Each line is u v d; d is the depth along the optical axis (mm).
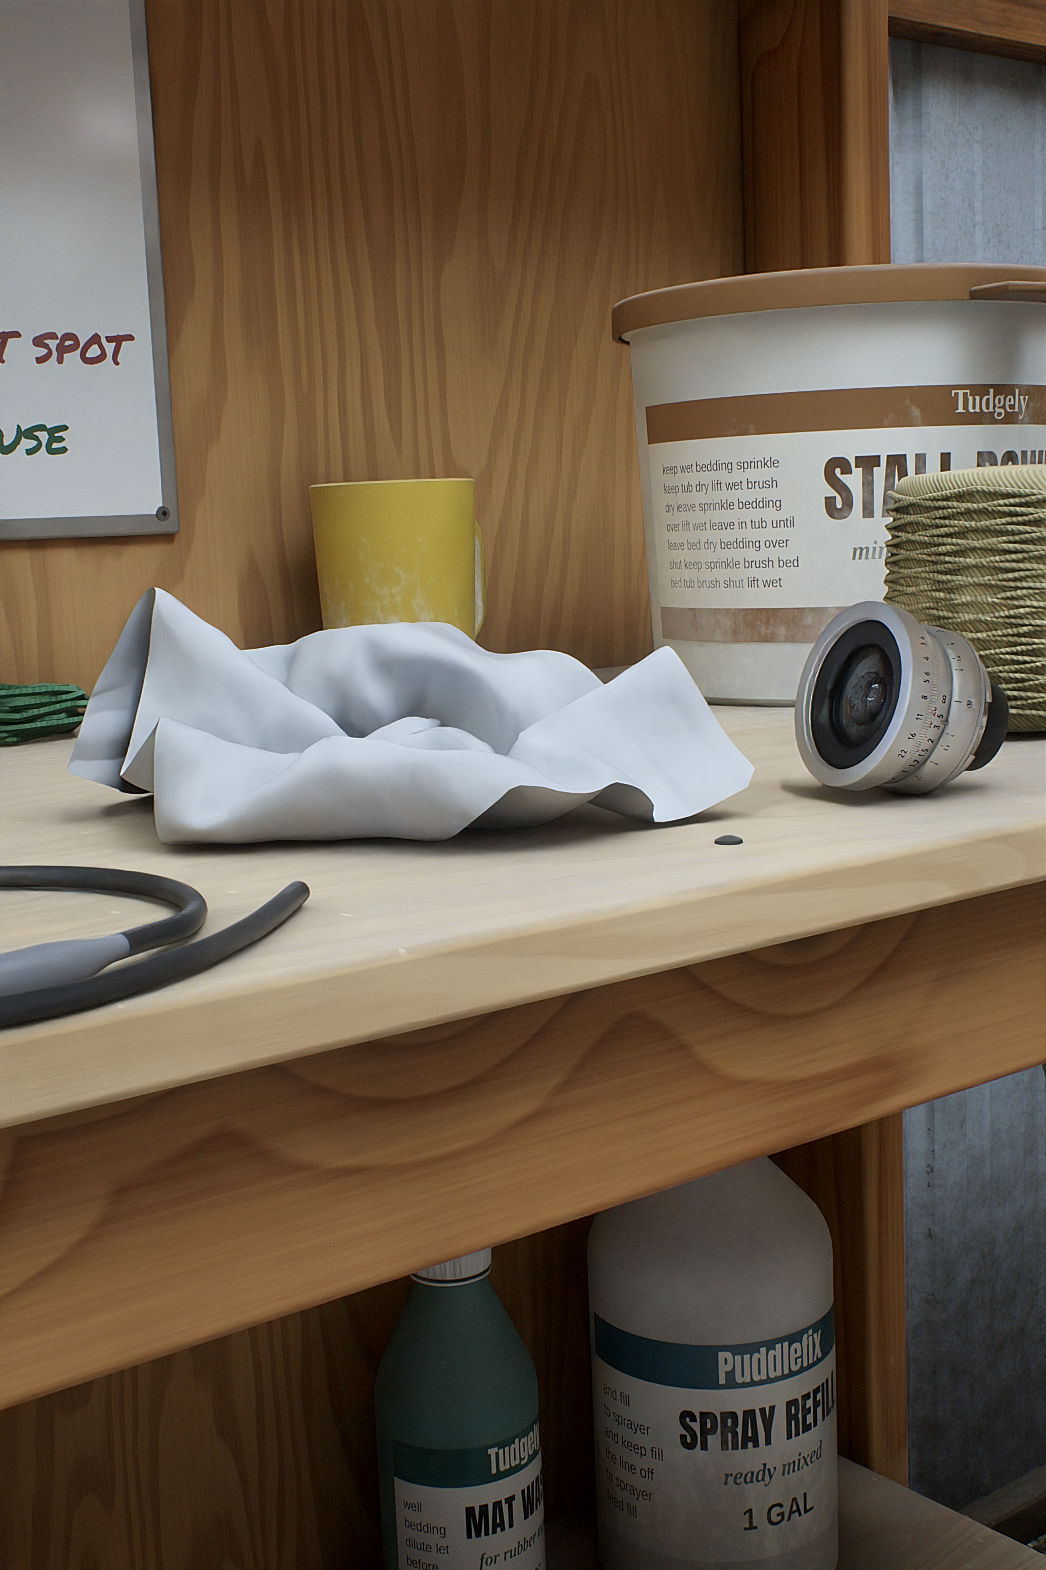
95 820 603
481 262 1053
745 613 858
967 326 822
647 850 507
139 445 929
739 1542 1033
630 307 877
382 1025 399
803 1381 1037
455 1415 973
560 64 1075
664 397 876
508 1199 450
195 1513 1008
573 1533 1146
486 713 607
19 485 893
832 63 1097
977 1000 553
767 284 815
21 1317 376
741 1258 1018
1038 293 800
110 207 909
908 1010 534
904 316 815
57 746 824
